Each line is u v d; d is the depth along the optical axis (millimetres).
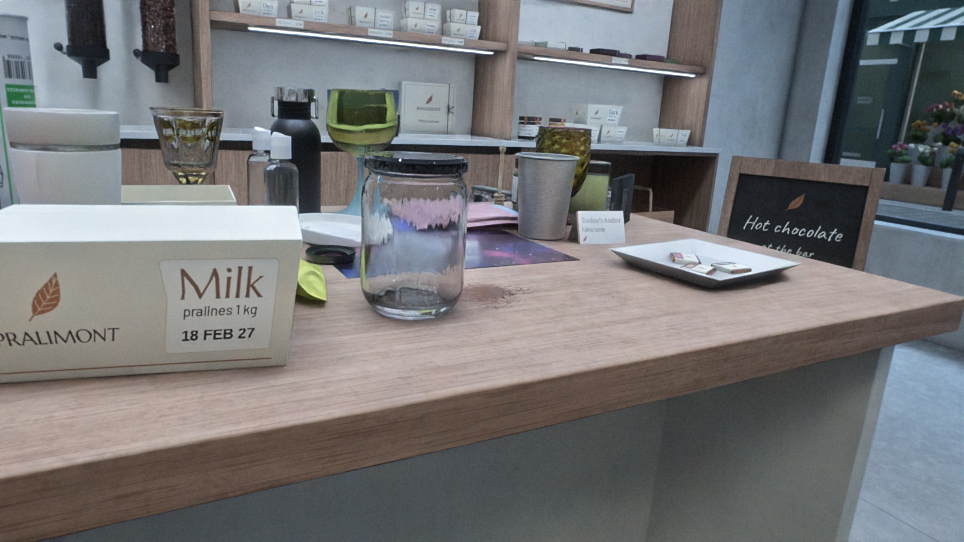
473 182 2285
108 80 1994
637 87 3022
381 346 445
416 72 2478
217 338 382
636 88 3020
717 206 3520
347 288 578
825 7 3357
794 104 3556
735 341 500
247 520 699
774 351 527
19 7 1844
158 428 318
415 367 412
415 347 447
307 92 847
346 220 847
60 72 1929
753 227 2159
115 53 1985
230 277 370
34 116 505
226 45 2132
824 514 766
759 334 516
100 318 357
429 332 478
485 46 2311
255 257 370
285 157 675
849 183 2002
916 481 1782
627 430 966
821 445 764
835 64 3405
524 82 2720
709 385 495
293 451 337
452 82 2561
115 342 365
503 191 1554
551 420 422
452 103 2529
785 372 802
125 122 2045
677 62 3000
